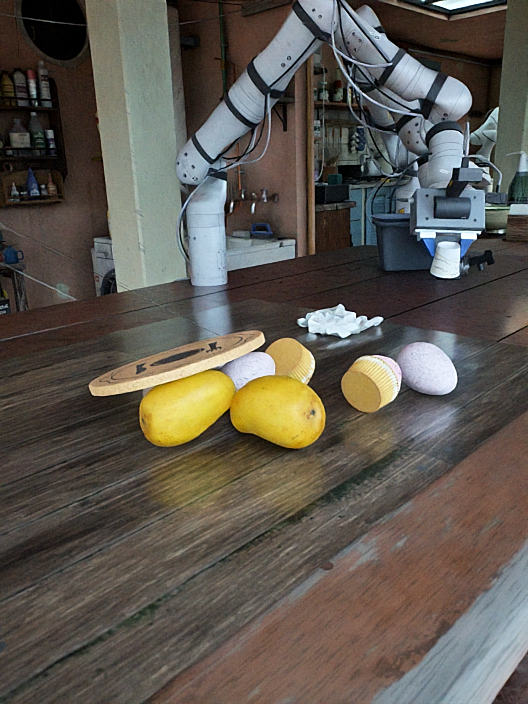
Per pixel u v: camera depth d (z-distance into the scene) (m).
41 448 0.617
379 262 1.610
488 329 0.997
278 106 3.122
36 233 3.672
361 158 5.833
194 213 1.405
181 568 0.423
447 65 6.667
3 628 0.373
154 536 0.461
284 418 0.561
